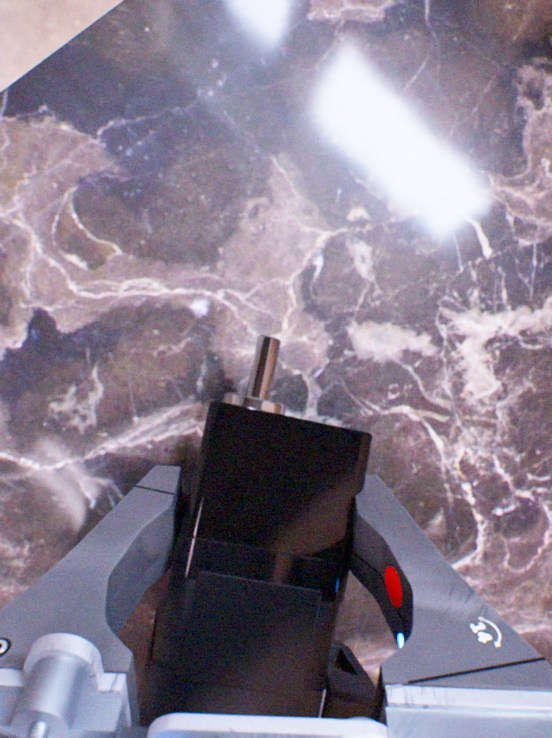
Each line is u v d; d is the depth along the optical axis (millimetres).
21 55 244
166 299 248
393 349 262
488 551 265
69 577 164
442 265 267
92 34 248
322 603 195
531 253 274
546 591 269
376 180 264
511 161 274
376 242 263
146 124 250
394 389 262
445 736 132
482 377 268
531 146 276
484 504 266
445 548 262
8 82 243
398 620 176
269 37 259
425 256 266
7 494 236
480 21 275
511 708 137
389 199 265
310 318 257
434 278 266
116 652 144
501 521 267
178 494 204
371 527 186
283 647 192
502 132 274
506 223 273
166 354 247
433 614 157
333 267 260
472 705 136
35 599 157
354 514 197
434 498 263
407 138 267
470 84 273
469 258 269
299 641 192
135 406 245
